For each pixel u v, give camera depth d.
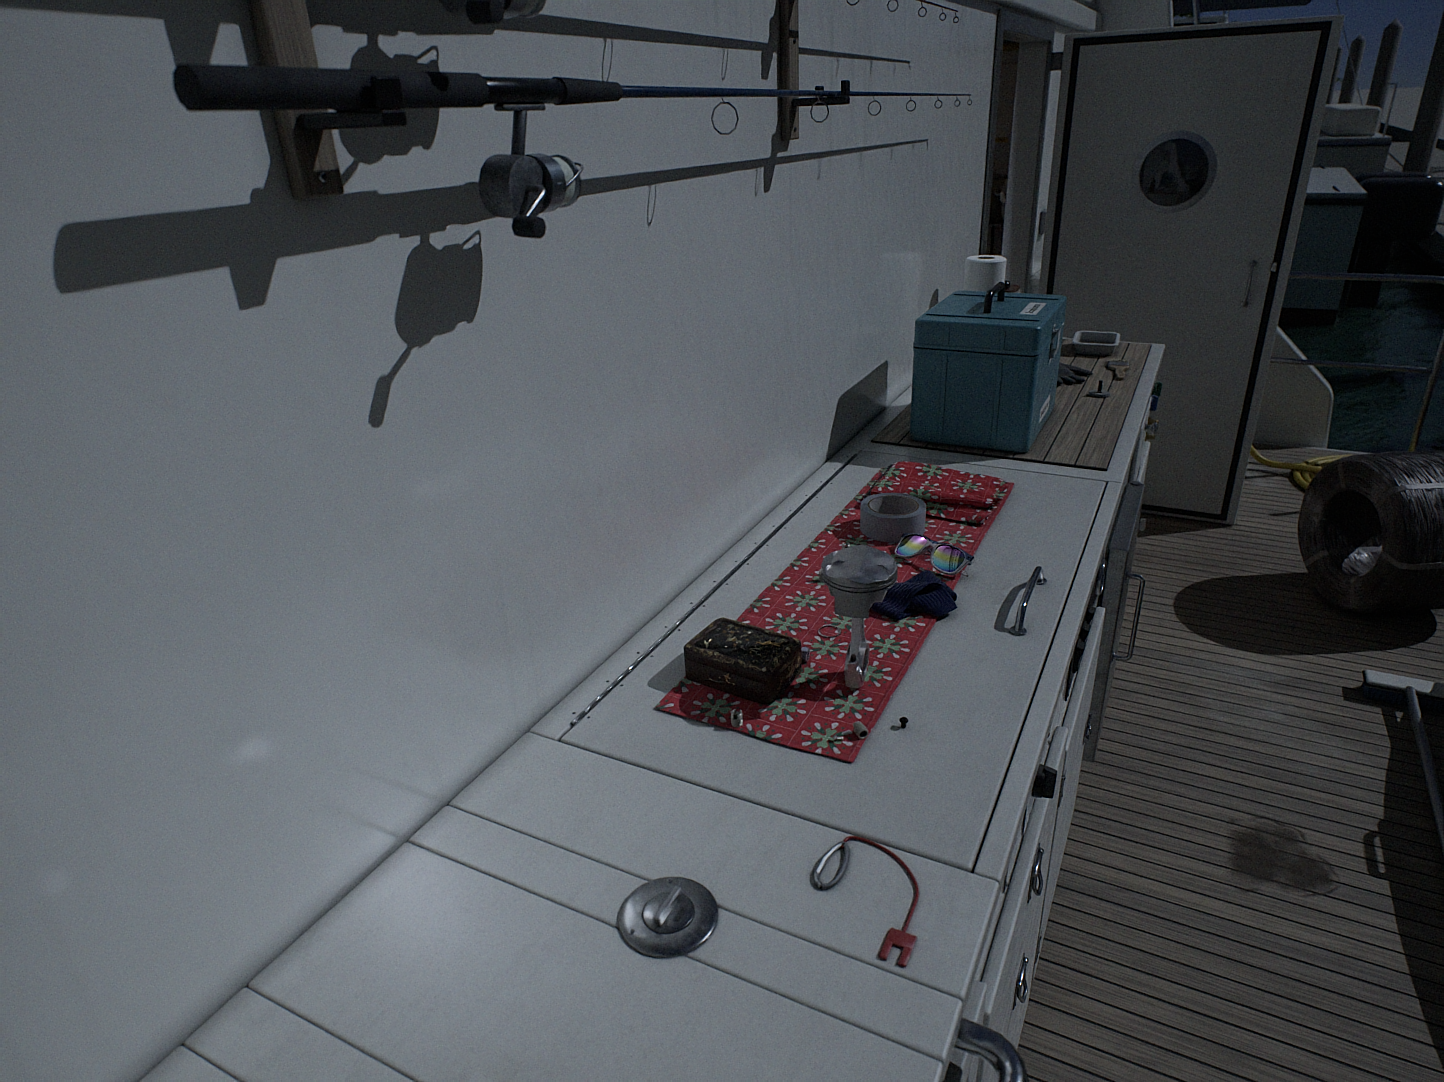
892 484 1.660
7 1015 0.622
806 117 1.535
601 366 1.121
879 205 1.933
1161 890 1.975
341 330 0.773
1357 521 3.054
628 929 0.821
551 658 1.127
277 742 0.783
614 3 1.029
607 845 0.924
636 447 1.224
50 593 0.603
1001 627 1.272
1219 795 2.232
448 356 0.889
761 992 0.763
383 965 0.803
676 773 1.020
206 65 0.553
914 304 2.285
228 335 0.684
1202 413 3.471
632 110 1.093
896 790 0.980
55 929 0.641
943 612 1.290
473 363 0.922
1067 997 1.750
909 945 0.796
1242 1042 1.654
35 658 0.601
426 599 0.916
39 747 0.612
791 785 0.994
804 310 1.662
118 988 0.690
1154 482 3.652
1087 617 1.554
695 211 1.262
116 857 0.672
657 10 1.105
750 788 0.992
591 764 1.040
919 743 1.050
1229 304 3.288
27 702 0.601
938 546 1.427
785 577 1.425
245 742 0.755
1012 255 3.581
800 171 1.549
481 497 0.965
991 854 0.892
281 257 0.713
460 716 0.992
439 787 0.980
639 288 1.168
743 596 1.382
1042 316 1.832
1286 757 2.348
